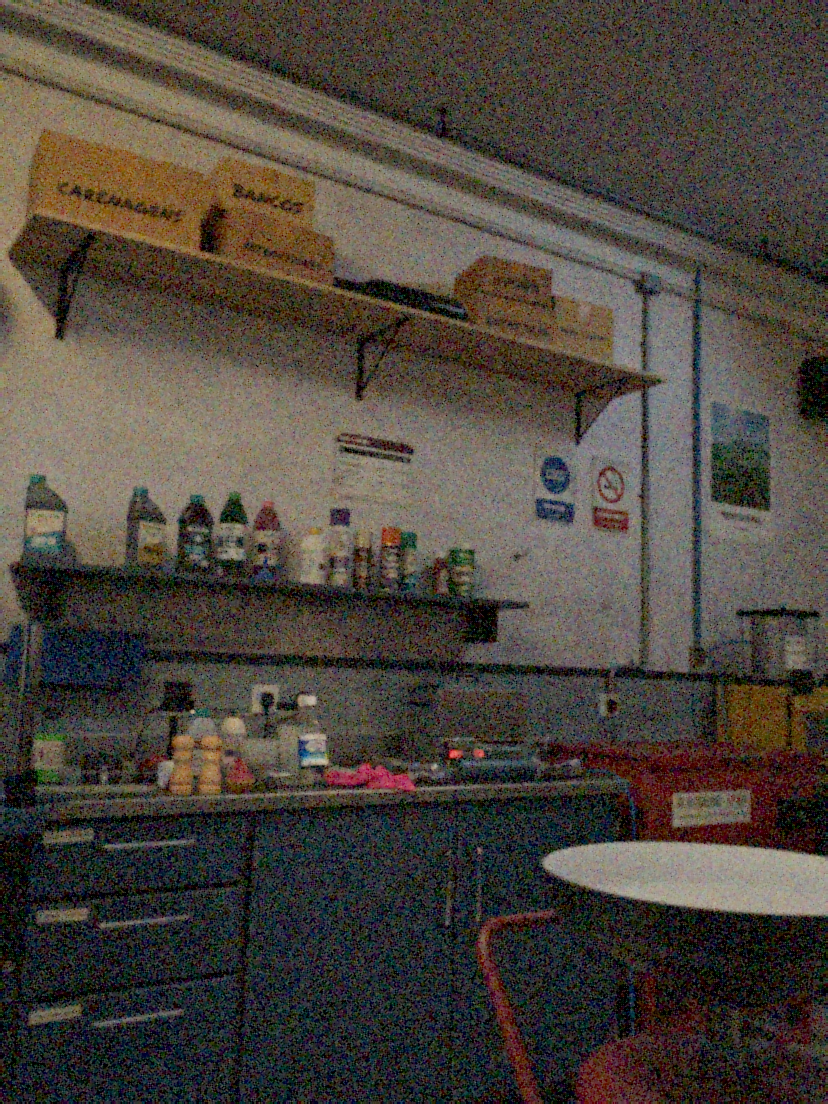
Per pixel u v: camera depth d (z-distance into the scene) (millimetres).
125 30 2853
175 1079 2169
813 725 3937
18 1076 2000
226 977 2253
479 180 3572
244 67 3034
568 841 2825
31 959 2031
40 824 1969
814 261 4285
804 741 3690
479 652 3452
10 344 2688
